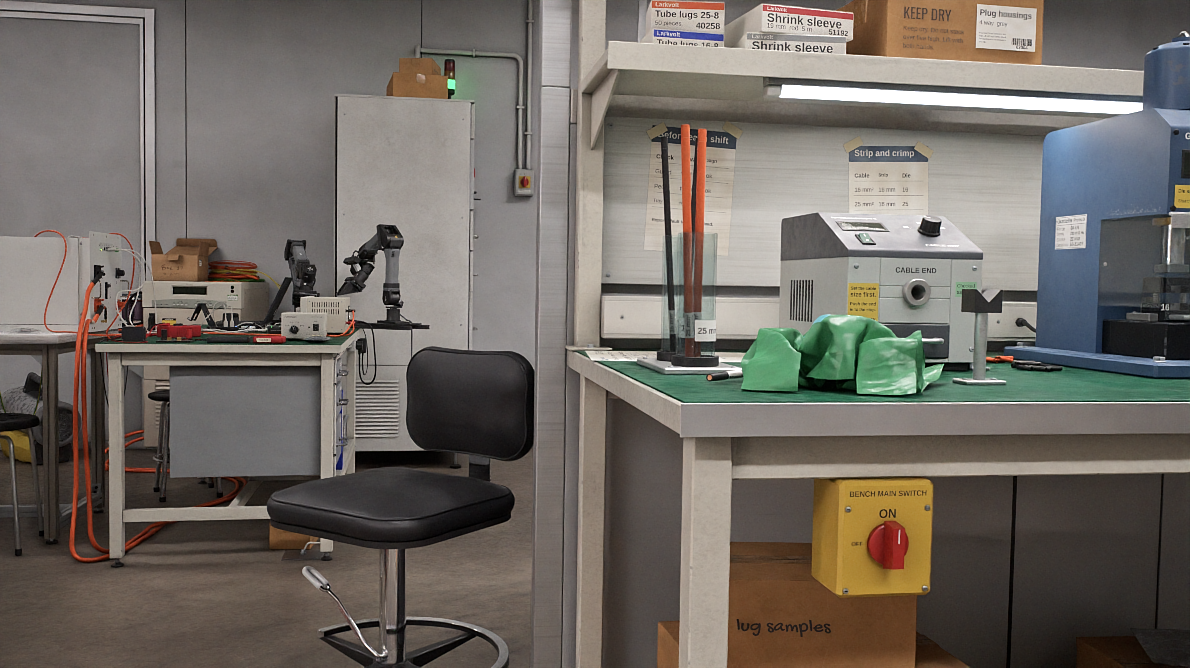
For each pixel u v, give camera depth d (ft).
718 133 5.706
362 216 16.874
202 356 11.202
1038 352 5.072
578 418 5.751
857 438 3.348
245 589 10.430
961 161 5.951
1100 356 4.657
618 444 5.796
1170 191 4.422
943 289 4.433
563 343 5.715
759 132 5.746
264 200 18.996
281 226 19.069
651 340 5.796
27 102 18.254
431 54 19.353
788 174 5.785
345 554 11.827
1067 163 5.120
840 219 4.646
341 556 11.739
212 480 15.457
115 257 13.359
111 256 13.200
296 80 18.980
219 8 18.698
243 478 16.230
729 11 20.245
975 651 6.222
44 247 12.320
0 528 12.768
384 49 19.209
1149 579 6.391
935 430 3.251
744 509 5.937
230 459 11.452
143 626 9.273
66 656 8.510
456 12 19.389
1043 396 3.466
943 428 3.255
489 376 7.229
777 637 4.702
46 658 8.458
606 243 5.636
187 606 9.859
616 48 4.669
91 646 8.750
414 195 16.993
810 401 3.198
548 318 5.694
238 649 8.738
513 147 19.692
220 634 9.098
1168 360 4.455
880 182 5.875
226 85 18.785
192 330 12.326
